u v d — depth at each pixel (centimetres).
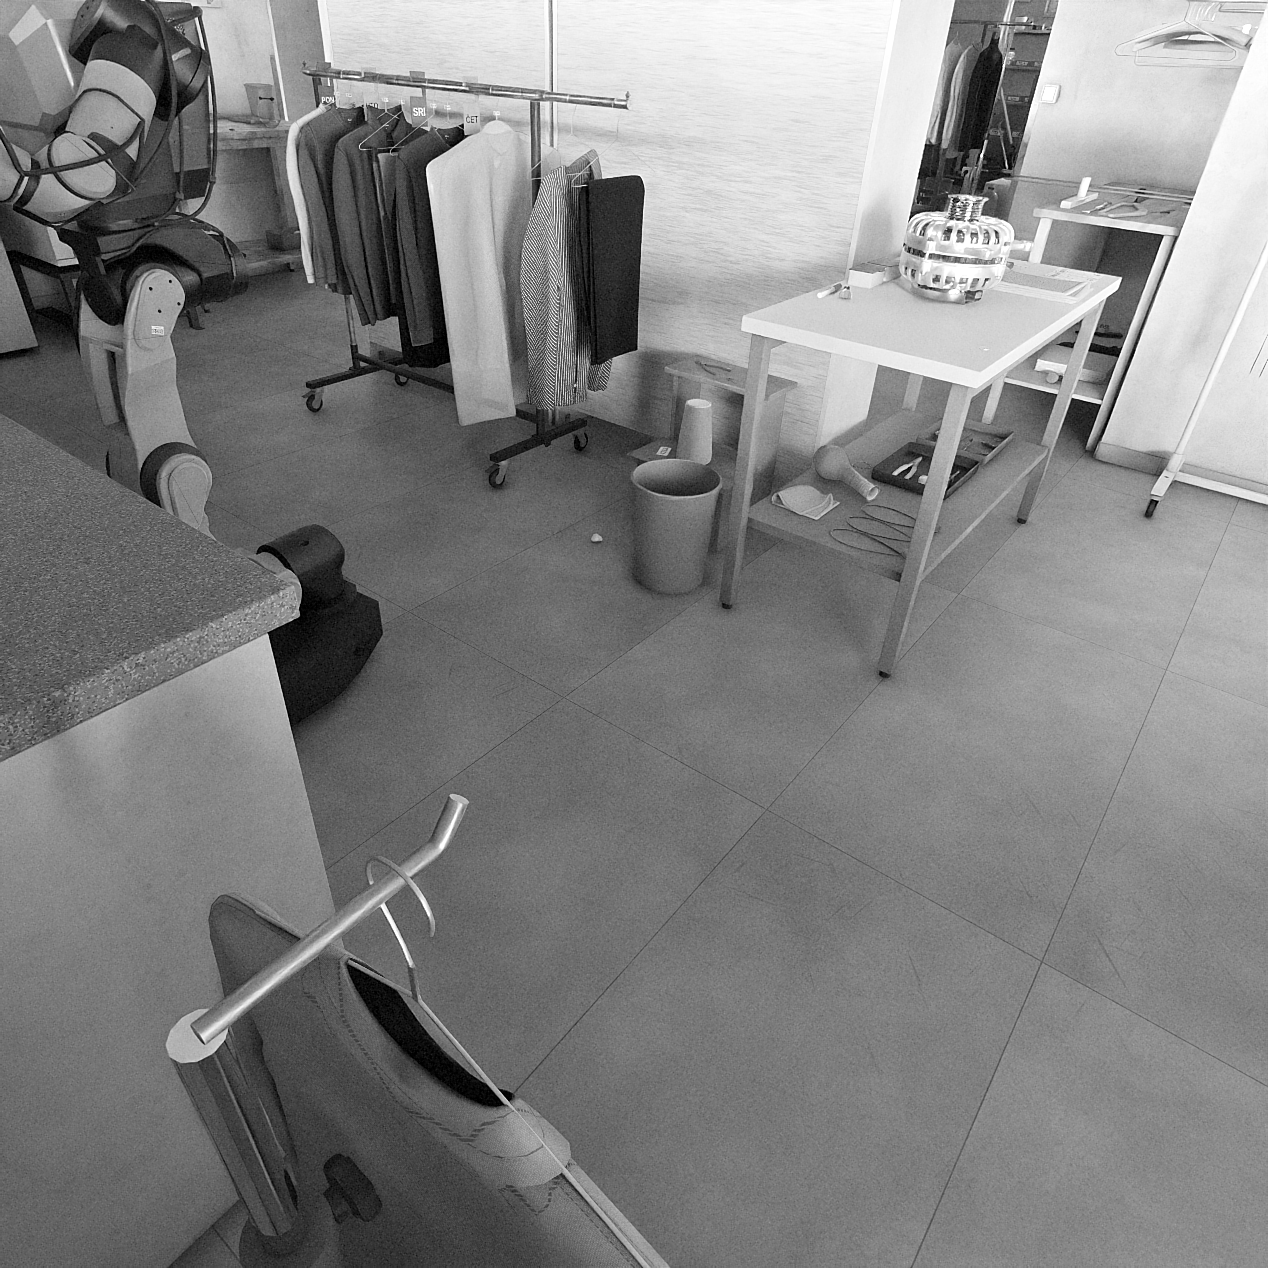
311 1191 44.3
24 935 80.2
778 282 278.1
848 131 245.4
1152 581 282.2
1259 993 158.1
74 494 103.9
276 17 684.4
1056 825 190.4
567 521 298.1
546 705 216.3
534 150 270.2
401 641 235.9
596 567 273.3
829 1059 144.1
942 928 166.7
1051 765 206.5
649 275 306.9
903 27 230.3
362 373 379.7
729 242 282.6
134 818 84.9
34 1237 95.3
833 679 230.6
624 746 205.2
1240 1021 153.3
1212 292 318.1
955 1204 126.8
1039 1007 153.8
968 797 196.4
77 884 82.6
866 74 236.3
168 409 166.4
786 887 173.1
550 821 184.7
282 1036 61.7
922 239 219.6
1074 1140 135.1
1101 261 453.1
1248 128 292.7
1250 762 210.7
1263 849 187.4
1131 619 262.3
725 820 187.2
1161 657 246.2
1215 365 301.5
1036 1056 146.2
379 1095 56.4
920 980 157.1
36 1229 95.1
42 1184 93.3
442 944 158.8
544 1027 146.5
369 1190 45.0
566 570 271.0
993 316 218.9
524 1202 43.3
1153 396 344.1
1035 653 245.0
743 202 273.7
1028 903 172.5
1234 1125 138.2
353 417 367.2
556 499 311.7
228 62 499.4
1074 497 333.5
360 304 325.4
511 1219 48.9
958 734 214.4
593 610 252.9
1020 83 1064.6
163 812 87.3
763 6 244.9
